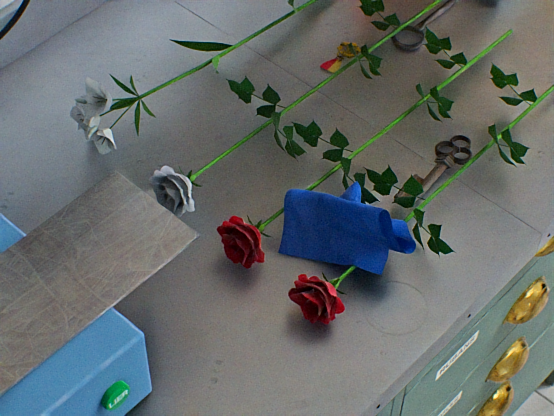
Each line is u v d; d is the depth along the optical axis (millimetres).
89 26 1563
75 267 1139
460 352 1516
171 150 1416
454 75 1480
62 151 1413
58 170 1393
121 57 1523
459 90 1489
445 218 1351
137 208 1189
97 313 1104
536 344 1878
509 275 1327
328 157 1400
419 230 1339
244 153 1414
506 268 1304
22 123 1444
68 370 1066
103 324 1100
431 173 1384
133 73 1504
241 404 1187
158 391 1196
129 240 1161
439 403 1589
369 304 1270
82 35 1551
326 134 1436
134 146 1420
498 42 1530
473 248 1322
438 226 1271
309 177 1390
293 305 1269
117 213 1184
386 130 1409
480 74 1509
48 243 1158
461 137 1421
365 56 1448
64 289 1121
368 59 1448
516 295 1581
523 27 1571
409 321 1256
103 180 1213
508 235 1335
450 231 1338
